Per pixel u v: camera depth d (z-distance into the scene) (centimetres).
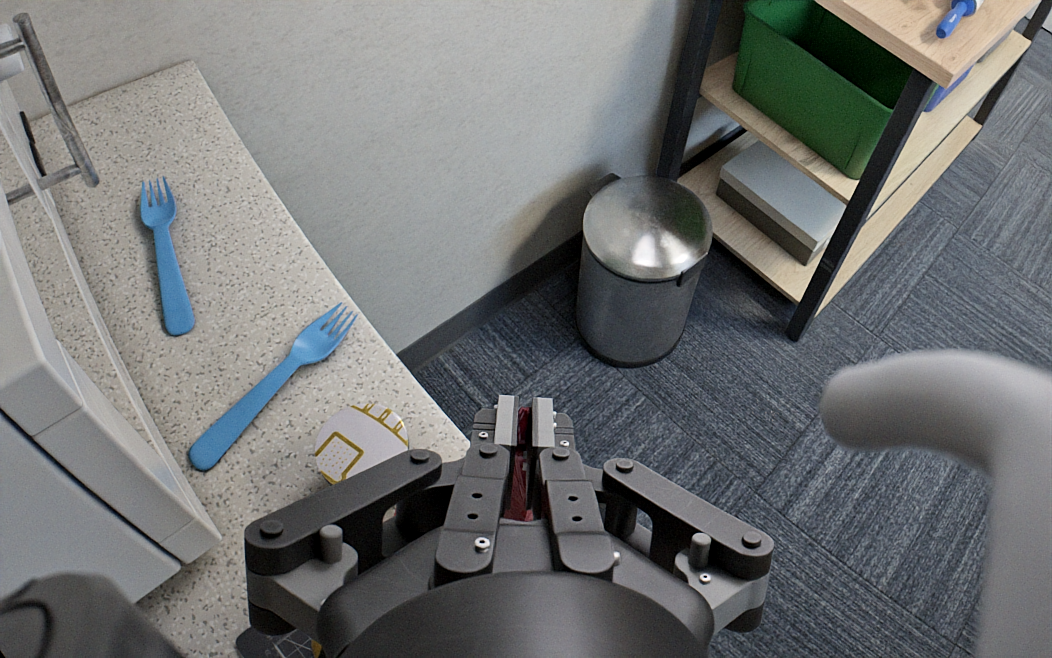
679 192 134.9
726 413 138.6
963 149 232.2
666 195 132.2
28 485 17.5
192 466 33.4
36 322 18.9
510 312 137.7
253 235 47.6
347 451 35.9
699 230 129.8
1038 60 309.6
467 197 109.2
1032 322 188.3
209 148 51.1
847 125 136.3
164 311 39.1
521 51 102.7
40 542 18.4
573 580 10.1
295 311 44.8
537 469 17.6
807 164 141.3
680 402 136.9
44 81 32.8
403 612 8.7
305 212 79.9
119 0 48.1
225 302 42.6
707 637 12.7
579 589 10.0
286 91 69.5
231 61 61.5
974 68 194.0
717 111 177.6
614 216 124.2
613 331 130.1
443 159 99.5
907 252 193.5
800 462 135.6
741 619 15.1
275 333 42.9
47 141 43.1
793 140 145.4
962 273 194.3
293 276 46.8
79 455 19.8
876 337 167.5
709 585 14.8
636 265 119.2
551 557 13.6
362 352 45.0
